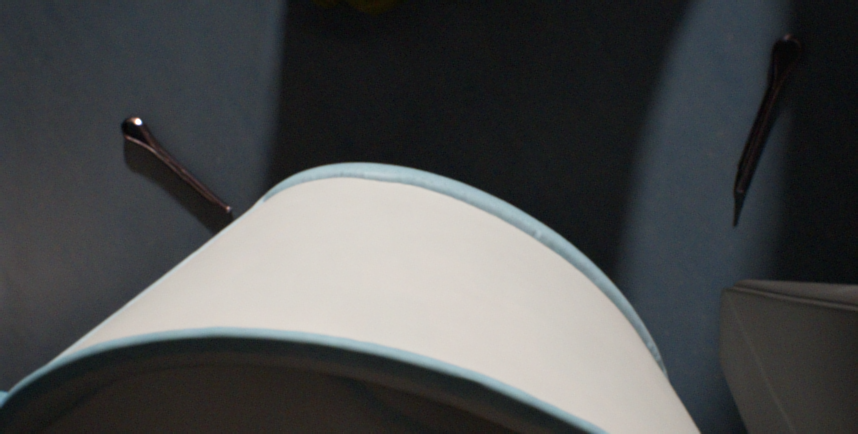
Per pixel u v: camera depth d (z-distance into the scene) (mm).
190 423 94
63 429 74
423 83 220
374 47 220
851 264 210
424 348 63
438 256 80
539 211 221
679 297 218
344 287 69
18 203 247
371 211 87
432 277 75
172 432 92
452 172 223
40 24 236
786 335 72
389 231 82
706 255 215
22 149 244
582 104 214
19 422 67
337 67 223
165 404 90
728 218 213
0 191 247
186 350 61
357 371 61
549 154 218
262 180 233
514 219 98
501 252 88
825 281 211
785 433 77
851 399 62
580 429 61
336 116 226
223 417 99
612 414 67
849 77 202
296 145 229
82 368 63
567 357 72
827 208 208
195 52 229
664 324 220
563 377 68
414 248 80
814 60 203
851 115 204
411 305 68
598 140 215
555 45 212
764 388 81
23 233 248
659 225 216
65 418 72
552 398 64
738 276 215
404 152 224
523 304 77
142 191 240
